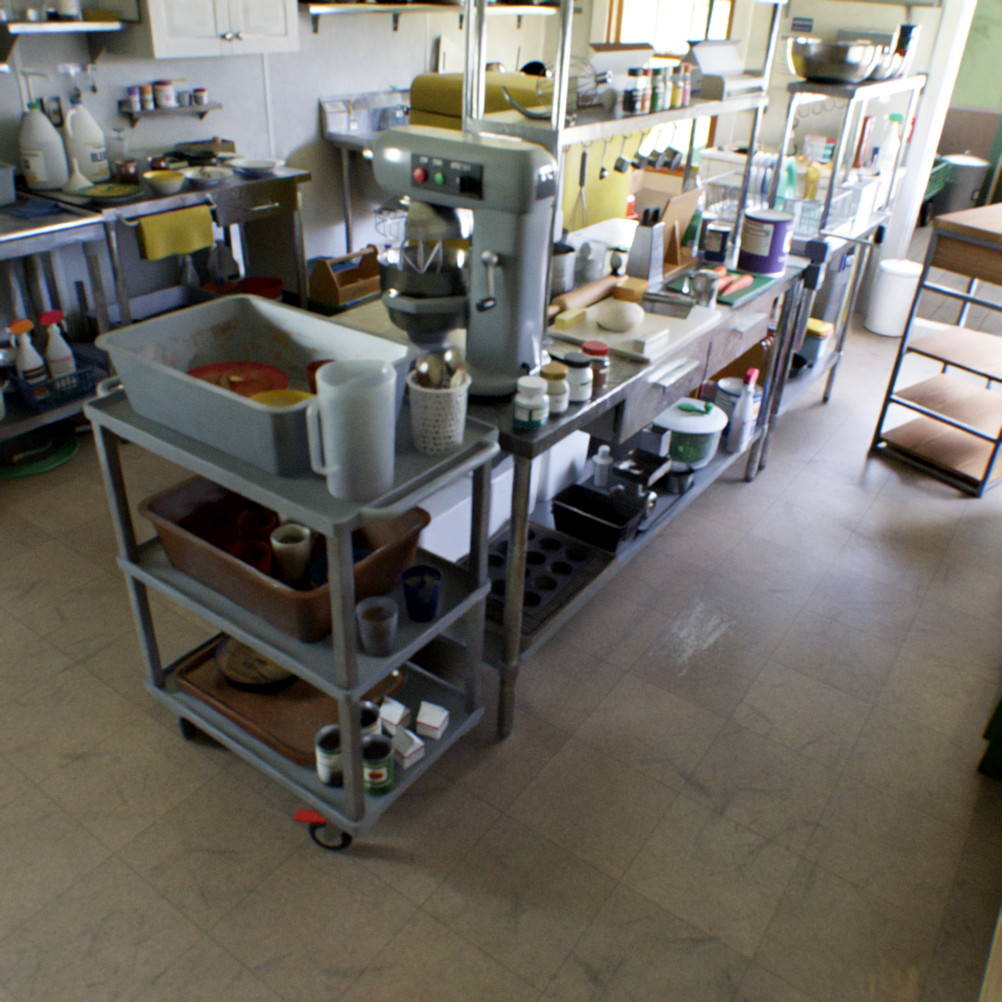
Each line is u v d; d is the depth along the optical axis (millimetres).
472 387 1861
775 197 3028
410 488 1506
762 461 3494
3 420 3059
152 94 3713
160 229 3198
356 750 1668
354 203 4924
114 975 1651
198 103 3831
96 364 3241
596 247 2992
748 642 2595
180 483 1917
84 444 3453
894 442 3661
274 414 1440
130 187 3270
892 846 1989
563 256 2345
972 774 2185
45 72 3321
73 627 2511
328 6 3950
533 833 1981
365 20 4538
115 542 2886
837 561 2987
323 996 1639
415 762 1934
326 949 1720
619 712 2323
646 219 2542
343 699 1577
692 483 2864
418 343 2018
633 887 1872
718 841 1983
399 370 1652
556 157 1957
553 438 1782
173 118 3833
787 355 3259
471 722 2035
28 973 1643
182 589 1838
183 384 1552
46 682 2315
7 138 3289
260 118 4211
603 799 2073
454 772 2123
